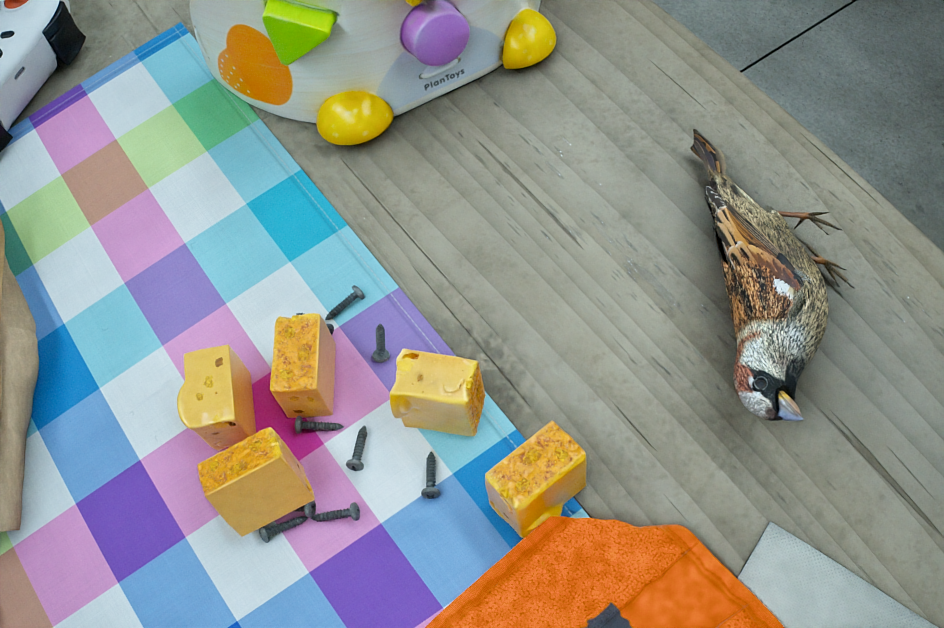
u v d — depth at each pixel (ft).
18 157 1.729
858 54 5.212
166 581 1.339
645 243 1.510
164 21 1.853
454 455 1.382
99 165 1.694
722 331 1.431
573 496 1.344
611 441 1.373
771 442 1.347
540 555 1.286
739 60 5.261
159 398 1.470
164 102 1.743
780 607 1.238
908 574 1.240
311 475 1.390
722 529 1.300
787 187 1.531
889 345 1.391
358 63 1.557
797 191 1.526
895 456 1.316
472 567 1.307
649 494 1.333
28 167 1.714
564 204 1.557
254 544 1.352
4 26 1.712
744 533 1.294
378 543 1.335
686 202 1.536
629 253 1.505
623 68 1.673
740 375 1.280
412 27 1.515
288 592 1.316
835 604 1.231
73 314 1.556
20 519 1.374
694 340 1.429
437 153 1.628
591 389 1.412
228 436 1.376
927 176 4.808
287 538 1.351
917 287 1.428
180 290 1.553
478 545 1.320
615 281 1.486
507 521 1.316
